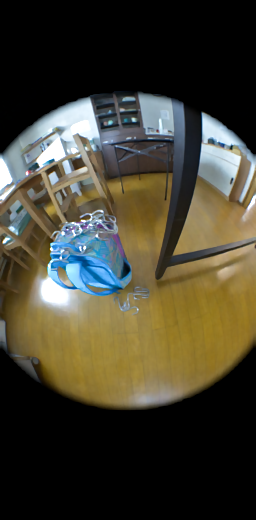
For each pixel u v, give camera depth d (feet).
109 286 1.761
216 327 1.220
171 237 0.937
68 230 1.260
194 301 1.650
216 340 1.058
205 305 1.546
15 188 0.981
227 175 2.596
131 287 2.032
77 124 2.718
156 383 0.822
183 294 1.777
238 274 1.647
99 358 1.267
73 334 1.564
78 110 1.770
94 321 1.720
